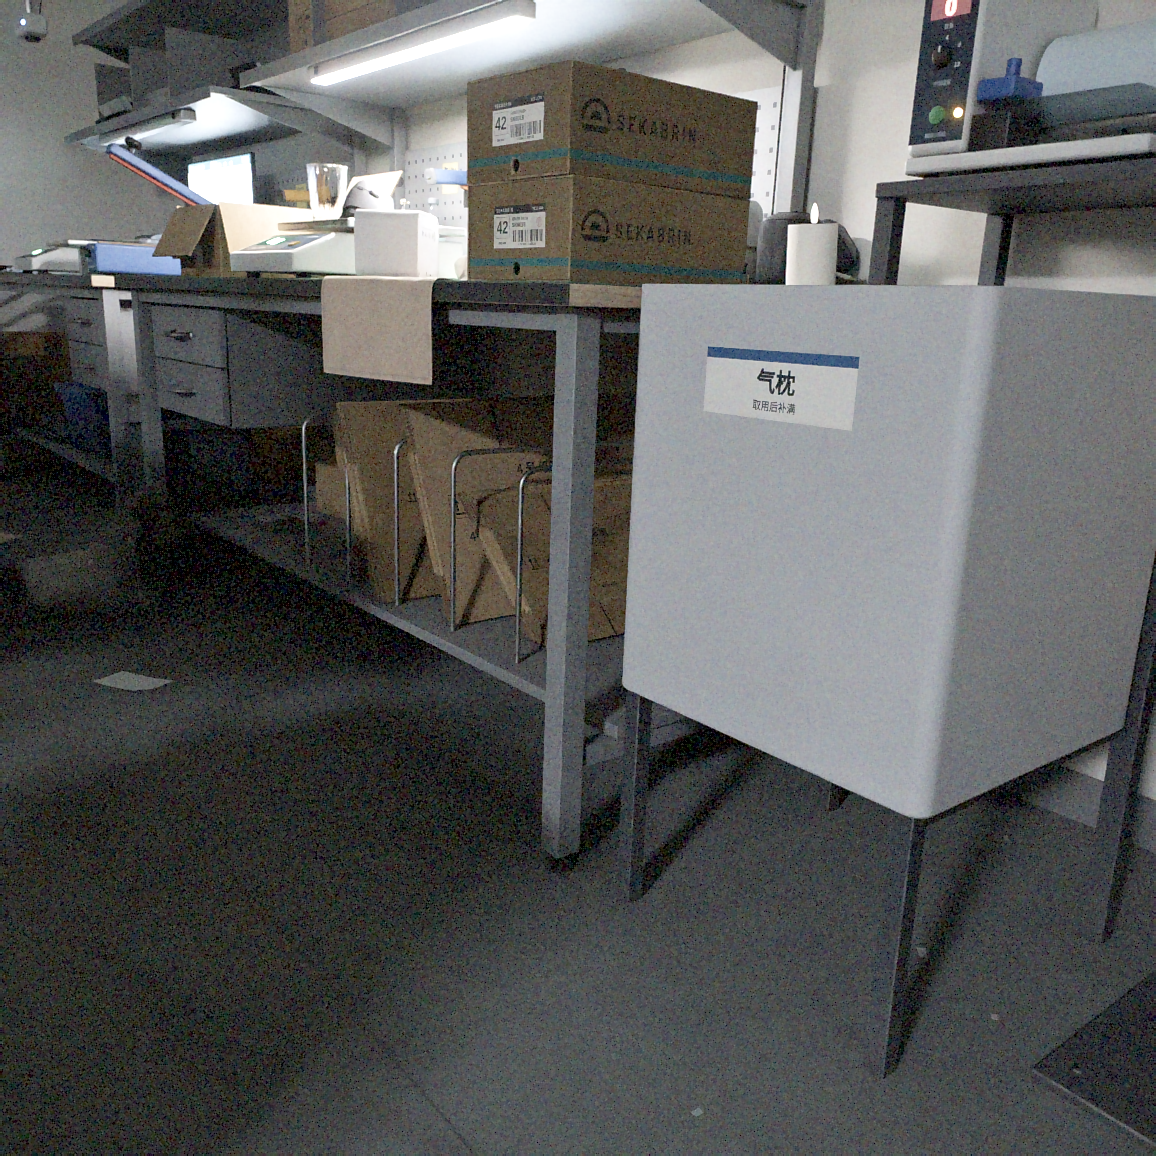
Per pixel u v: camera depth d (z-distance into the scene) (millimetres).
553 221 1298
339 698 2077
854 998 1226
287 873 1444
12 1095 1041
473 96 1377
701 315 1142
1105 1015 1199
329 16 2322
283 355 2345
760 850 1551
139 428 2868
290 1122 1015
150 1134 997
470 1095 1055
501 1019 1167
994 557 982
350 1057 1102
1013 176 1302
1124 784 1298
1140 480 1138
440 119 2831
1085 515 1077
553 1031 1151
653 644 1276
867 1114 1052
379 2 2163
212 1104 1034
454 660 2321
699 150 1386
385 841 1537
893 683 1009
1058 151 1271
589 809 1656
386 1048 1116
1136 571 1184
